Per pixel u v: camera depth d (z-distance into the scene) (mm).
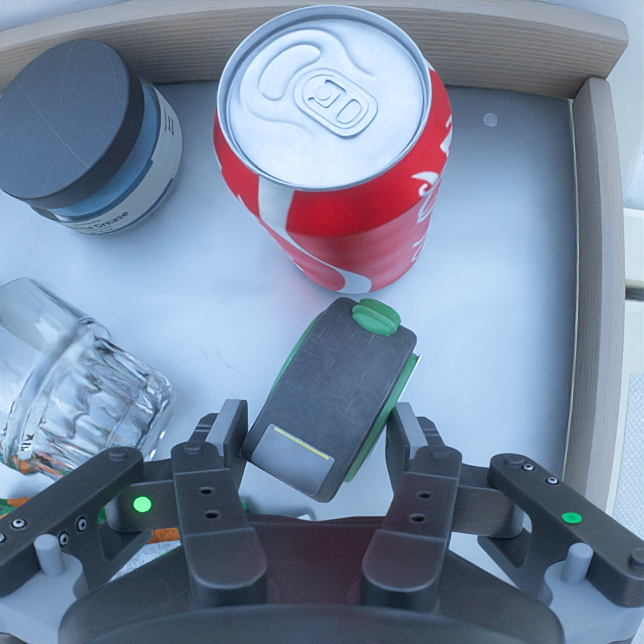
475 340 219
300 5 182
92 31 198
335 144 113
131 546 118
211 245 239
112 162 192
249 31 201
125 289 243
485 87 233
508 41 186
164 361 237
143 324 240
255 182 118
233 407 162
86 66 190
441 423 218
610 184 188
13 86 196
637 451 384
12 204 258
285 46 117
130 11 192
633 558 77
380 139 113
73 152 186
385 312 171
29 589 79
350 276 178
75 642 62
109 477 112
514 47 189
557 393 212
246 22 194
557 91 216
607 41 167
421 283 225
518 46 188
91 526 102
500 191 224
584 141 204
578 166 213
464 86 235
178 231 242
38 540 85
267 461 149
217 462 123
